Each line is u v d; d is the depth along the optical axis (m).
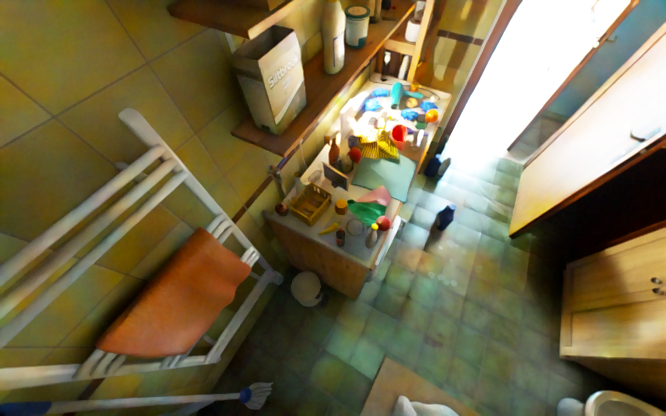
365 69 1.657
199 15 0.482
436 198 2.299
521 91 3.187
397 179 1.288
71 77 0.423
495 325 1.733
